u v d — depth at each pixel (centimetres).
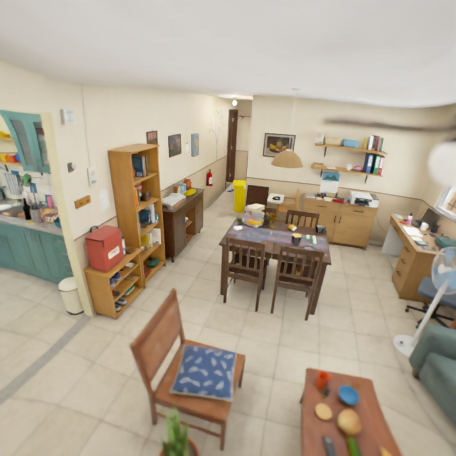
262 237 306.4
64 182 218.3
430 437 194.3
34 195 334.4
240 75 170.7
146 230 319.8
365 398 166.1
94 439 175.8
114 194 284.7
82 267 256.6
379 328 280.0
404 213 430.6
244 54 99.3
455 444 196.2
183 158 443.7
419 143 381.2
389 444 148.5
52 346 239.8
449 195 358.1
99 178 260.9
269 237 311.2
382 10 57.3
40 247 297.1
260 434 180.1
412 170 399.6
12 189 344.2
